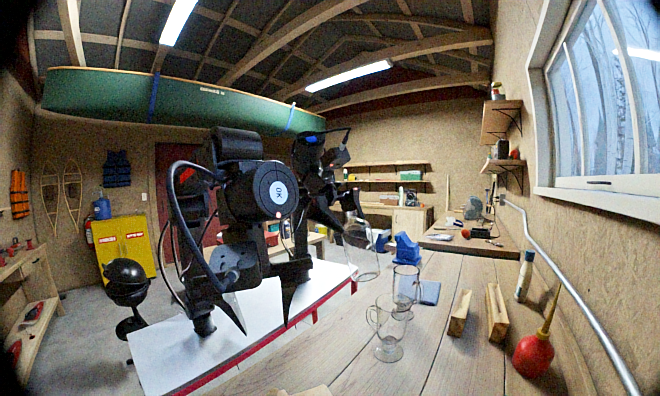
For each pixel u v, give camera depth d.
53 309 0.723
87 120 1.473
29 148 0.777
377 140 3.973
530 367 0.247
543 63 0.521
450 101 3.068
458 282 0.713
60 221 1.270
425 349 0.404
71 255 1.388
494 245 1.039
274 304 0.652
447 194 3.252
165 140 2.542
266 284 0.794
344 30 2.699
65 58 0.795
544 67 0.528
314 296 0.717
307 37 2.602
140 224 2.068
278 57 2.862
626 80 0.139
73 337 0.743
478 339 0.401
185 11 0.817
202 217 0.394
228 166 0.232
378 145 3.975
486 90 2.632
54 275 1.125
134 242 1.992
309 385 0.320
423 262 0.943
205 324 0.448
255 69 2.895
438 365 0.349
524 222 0.826
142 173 2.309
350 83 4.153
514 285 0.616
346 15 2.134
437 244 1.183
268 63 2.895
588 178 0.347
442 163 3.314
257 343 0.469
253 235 0.237
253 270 0.165
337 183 0.435
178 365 0.322
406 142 3.641
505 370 0.287
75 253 1.444
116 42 1.184
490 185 2.885
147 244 2.149
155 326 0.428
